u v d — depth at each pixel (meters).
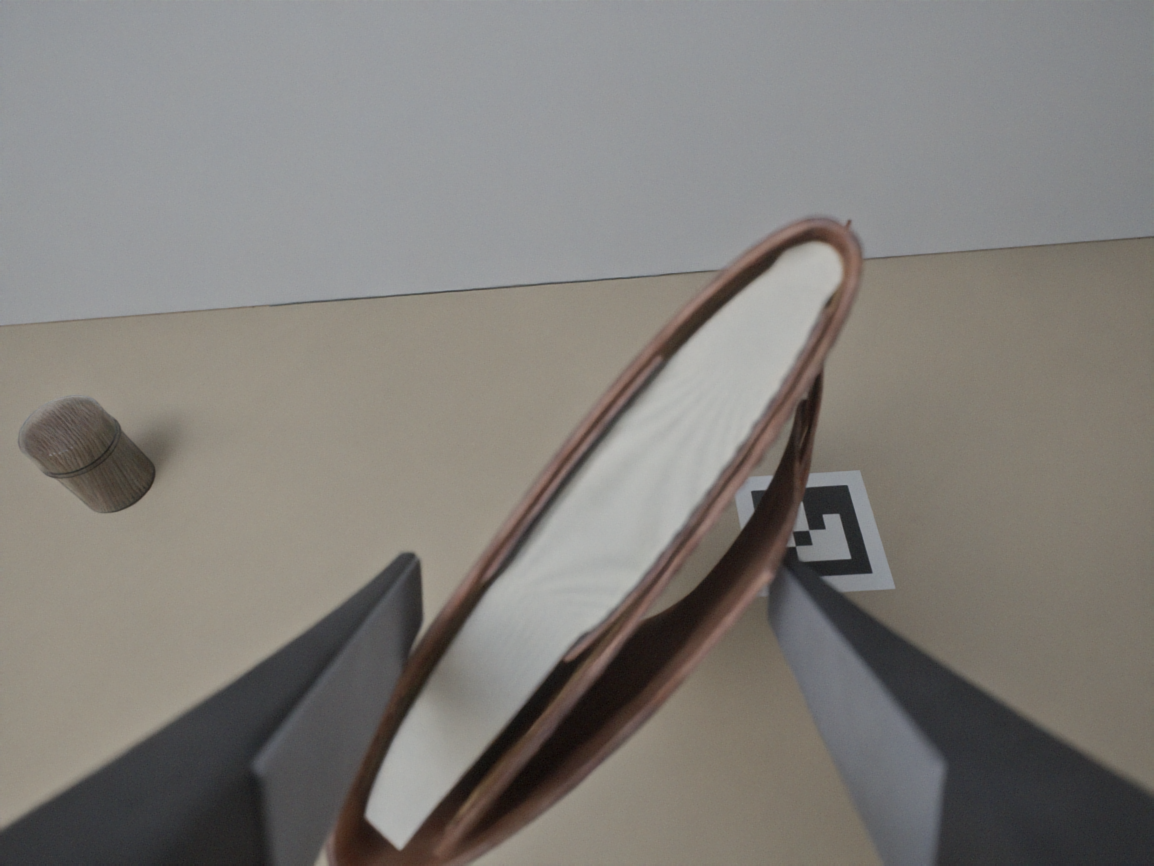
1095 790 0.076
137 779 0.080
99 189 0.527
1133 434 0.499
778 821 0.378
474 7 0.440
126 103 0.477
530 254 0.592
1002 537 0.462
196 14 0.436
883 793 0.099
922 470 0.493
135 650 0.452
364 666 0.122
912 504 0.479
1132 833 0.070
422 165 0.524
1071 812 0.073
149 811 0.074
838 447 0.507
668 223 0.574
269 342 0.598
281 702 0.097
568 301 0.604
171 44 0.449
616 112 0.498
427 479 0.512
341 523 0.496
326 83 0.473
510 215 0.561
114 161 0.510
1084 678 0.410
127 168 0.515
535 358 0.571
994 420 0.512
